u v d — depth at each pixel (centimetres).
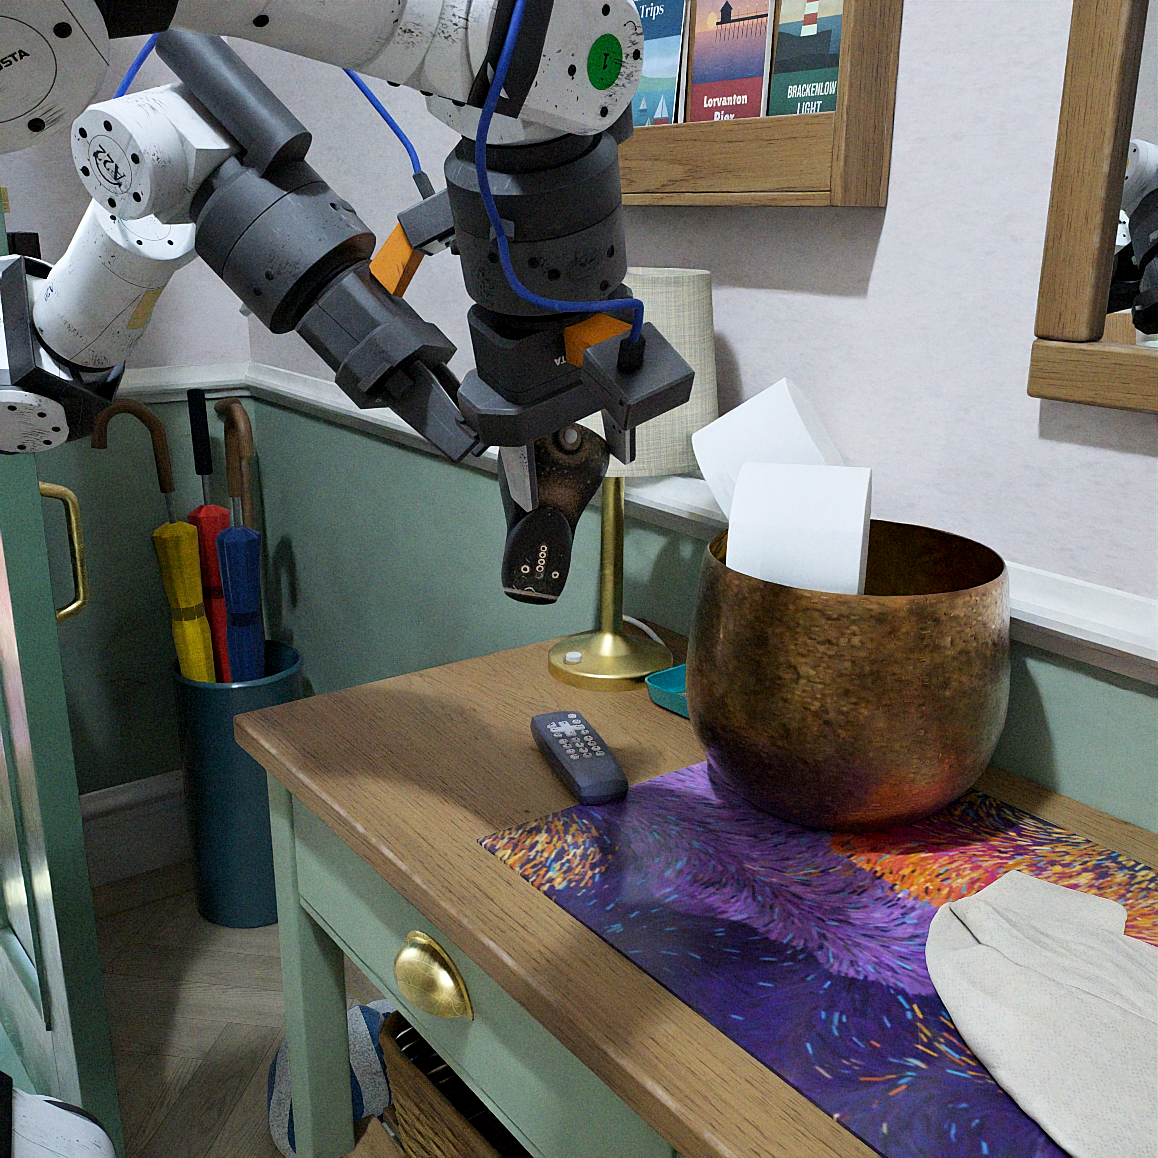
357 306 69.5
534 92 50.7
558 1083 78.0
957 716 83.7
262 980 202.9
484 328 64.0
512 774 100.6
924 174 99.2
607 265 60.9
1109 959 73.4
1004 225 94.1
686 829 91.3
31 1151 81.2
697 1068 66.2
